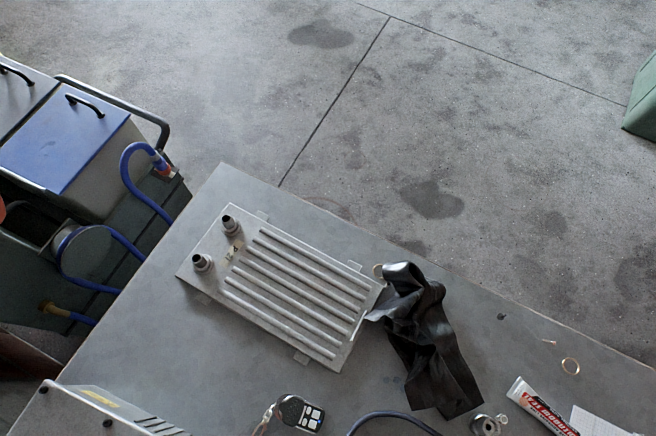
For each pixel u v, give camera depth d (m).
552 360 0.583
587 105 1.912
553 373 0.576
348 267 0.617
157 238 1.172
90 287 0.905
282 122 1.805
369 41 2.029
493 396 0.560
